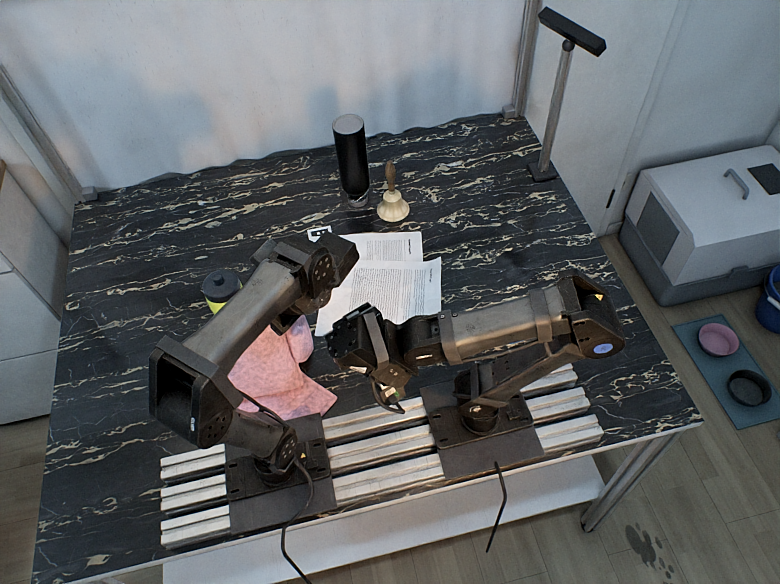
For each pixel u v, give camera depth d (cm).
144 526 108.2
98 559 105.3
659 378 120.2
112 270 144.4
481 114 183.1
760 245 208.2
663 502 187.2
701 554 177.9
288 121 159.4
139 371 127.4
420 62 153.6
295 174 161.1
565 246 141.6
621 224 248.7
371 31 144.4
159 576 182.0
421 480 107.3
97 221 154.5
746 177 212.9
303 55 144.3
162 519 108.8
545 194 151.9
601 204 232.0
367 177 145.6
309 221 150.6
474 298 134.1
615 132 202.5
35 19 123.9
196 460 111.6
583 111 191.7
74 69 134.1
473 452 108.4
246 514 104.0
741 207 204.7
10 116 150.9
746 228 200.9
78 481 113.8
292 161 164.2
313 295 84.4
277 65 145.7
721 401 205.3
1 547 189.5
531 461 111.6
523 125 168.1
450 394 115.5
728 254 208.1
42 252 172.5
